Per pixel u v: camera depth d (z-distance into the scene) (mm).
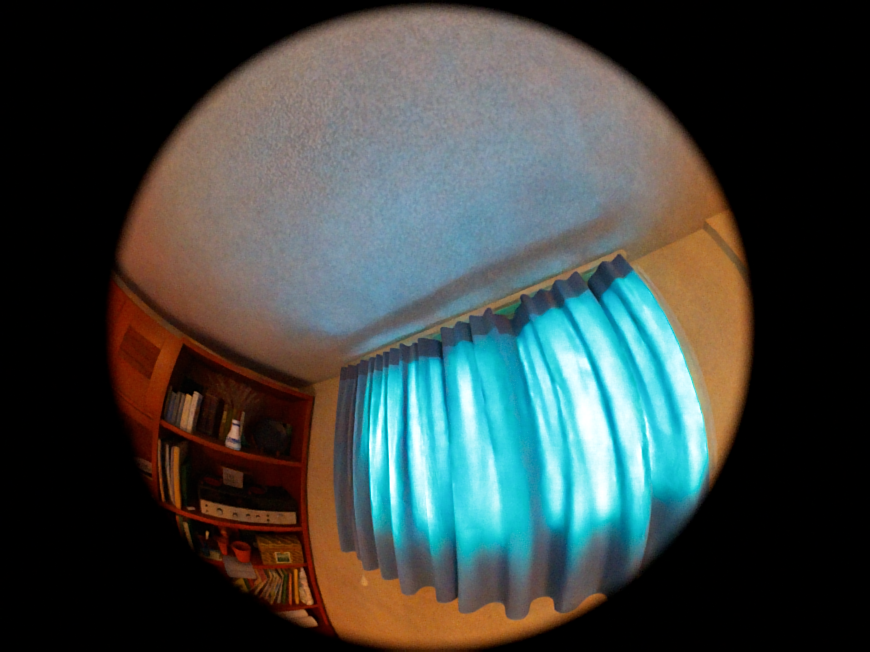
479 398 386
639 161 108
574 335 322
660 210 167
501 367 360
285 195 210
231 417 574
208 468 350
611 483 150
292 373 905
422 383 466
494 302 484
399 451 387
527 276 409
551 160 184
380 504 348
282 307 446
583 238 303
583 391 260
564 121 119
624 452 146
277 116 91
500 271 397
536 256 358
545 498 226
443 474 345
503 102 119
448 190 250
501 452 279
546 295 377
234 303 398
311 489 630
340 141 163
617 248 304
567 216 268
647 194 156
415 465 395
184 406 287
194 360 520
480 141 179
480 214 286
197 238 187
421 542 269
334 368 826
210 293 337
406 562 208
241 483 416
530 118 132
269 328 527
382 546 267
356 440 488
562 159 177
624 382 197
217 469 402
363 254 345
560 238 313
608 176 171
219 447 367
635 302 229
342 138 160
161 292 226
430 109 139
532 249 343
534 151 178
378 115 140
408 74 88
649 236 242
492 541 205
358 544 309
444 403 450
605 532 94
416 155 199
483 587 120
